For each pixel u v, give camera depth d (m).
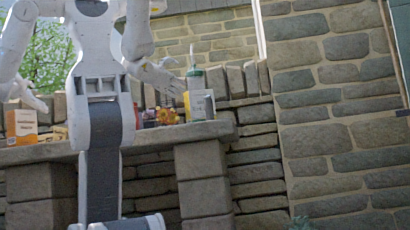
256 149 2.990
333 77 3.020
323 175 2.912
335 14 3.097
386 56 3.027
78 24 2.285
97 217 2.199
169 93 2.446
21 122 2.670
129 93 2.218
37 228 2.538
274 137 2.979
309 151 2.937
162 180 2.963
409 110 2.123
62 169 2.761
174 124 2.684
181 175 2.543
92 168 2.174
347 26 3.075
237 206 2.913
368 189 2.882
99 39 2.288
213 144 2.565
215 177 2.548
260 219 2.873
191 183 2.540
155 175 2.969
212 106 2.611
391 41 2.960
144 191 2.952
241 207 2.909
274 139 2.977
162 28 7.214
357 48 3.043
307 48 3.063
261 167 2.933
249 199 2.917
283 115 2.990
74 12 2.299
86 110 2.138
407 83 2.118
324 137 2.949
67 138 2.718
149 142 2.528
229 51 7.079
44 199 2.581
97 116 2.140
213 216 2.512
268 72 3.223
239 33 7.125
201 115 2.677
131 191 2.957
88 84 2.255
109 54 2.276
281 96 3.012
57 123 3.087
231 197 2.856
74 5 2.310
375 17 3.076
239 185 2.930
